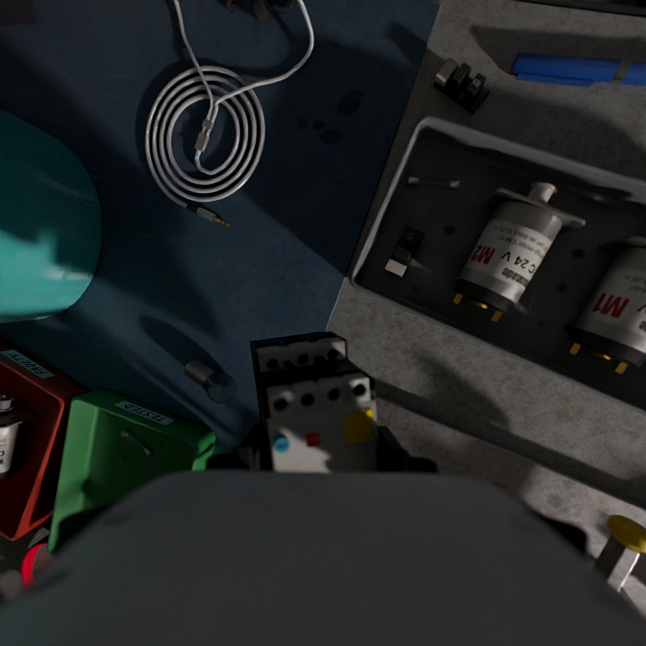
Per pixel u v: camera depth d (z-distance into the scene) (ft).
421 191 0.764
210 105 0.855
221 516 0.224
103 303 1.008
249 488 0.274
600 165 0.691
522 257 0.624
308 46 0.800
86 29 0.935
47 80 0.980
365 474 0.321
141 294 0.973
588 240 0.696
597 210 0.688
